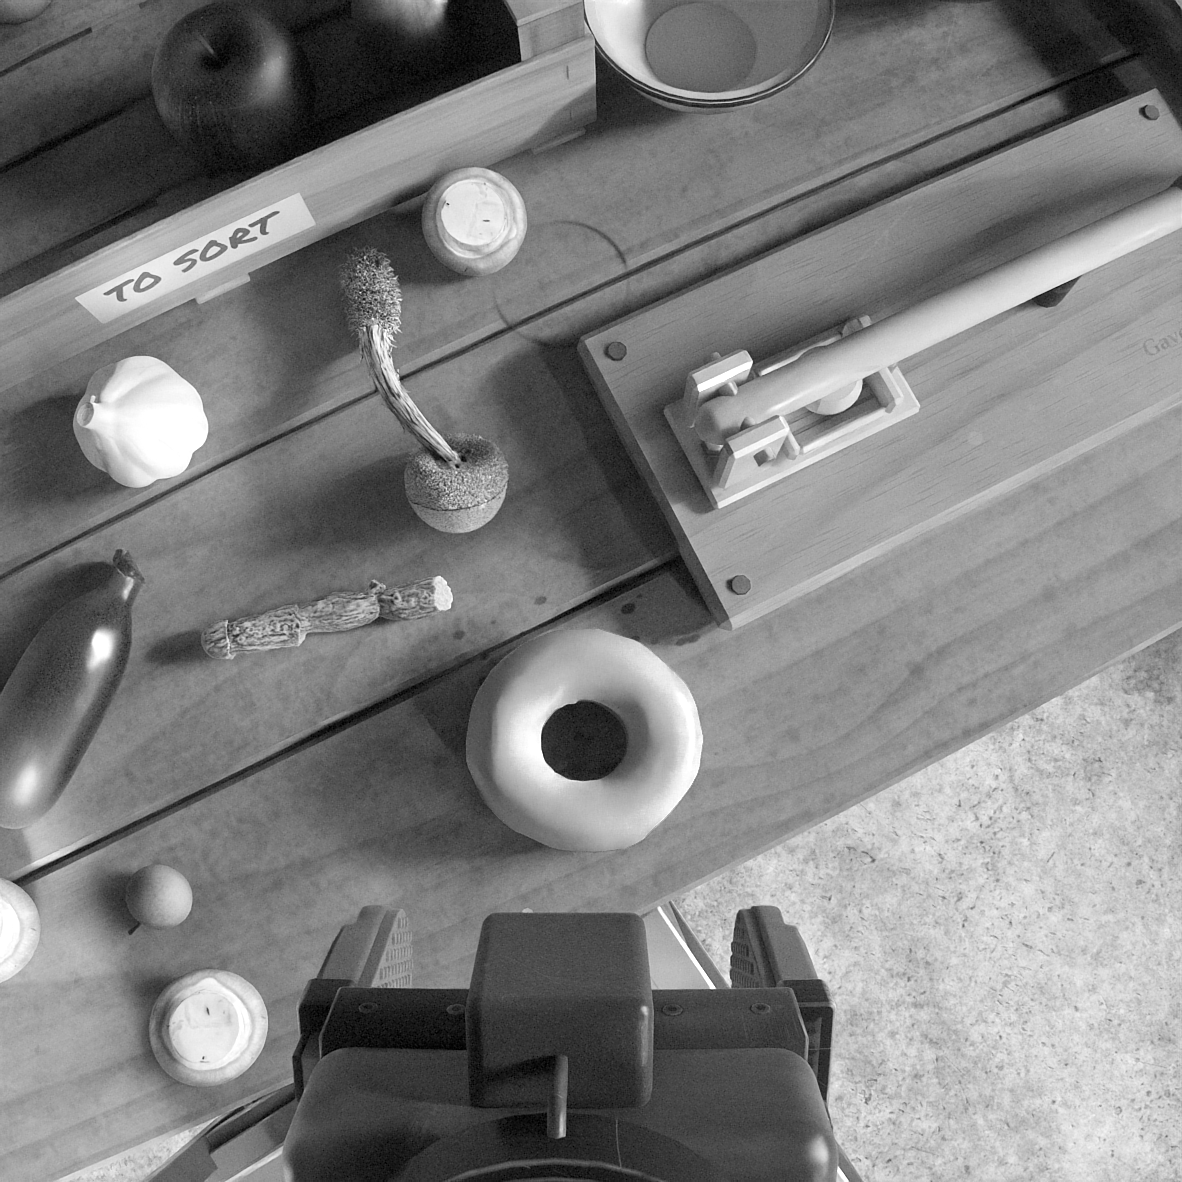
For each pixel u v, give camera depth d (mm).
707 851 483
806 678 496
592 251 530
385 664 497
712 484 485
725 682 496
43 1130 461
